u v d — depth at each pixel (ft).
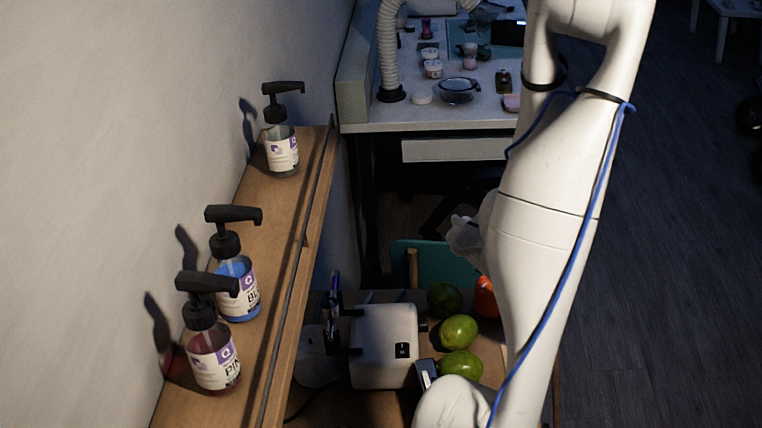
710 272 7.982
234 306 2.342
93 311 1.745
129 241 1.988
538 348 1.972
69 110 1.637
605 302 7.745
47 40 1.515
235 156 3.100
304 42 4.754
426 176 10.153
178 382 2.184
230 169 3.021
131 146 2.013
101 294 1.796
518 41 7.401
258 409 2.078
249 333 2.353
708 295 7.663
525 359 1.966
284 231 2.817
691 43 13.792
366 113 6.157
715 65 12.845
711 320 7.332
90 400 1.690
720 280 7.848
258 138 3.474
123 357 1.909
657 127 10.913
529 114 2.260
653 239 8.591
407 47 7.607
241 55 3.205
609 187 9.605
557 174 1.900
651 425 6.289
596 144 1.889
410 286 4.747
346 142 6.805
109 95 1.862
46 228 1.525
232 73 3.061
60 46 1.579
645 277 8.024
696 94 11.827
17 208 1.402
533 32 2.009
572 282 1.978
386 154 10.739
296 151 3.121
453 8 8.275
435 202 9.602
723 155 10.108
